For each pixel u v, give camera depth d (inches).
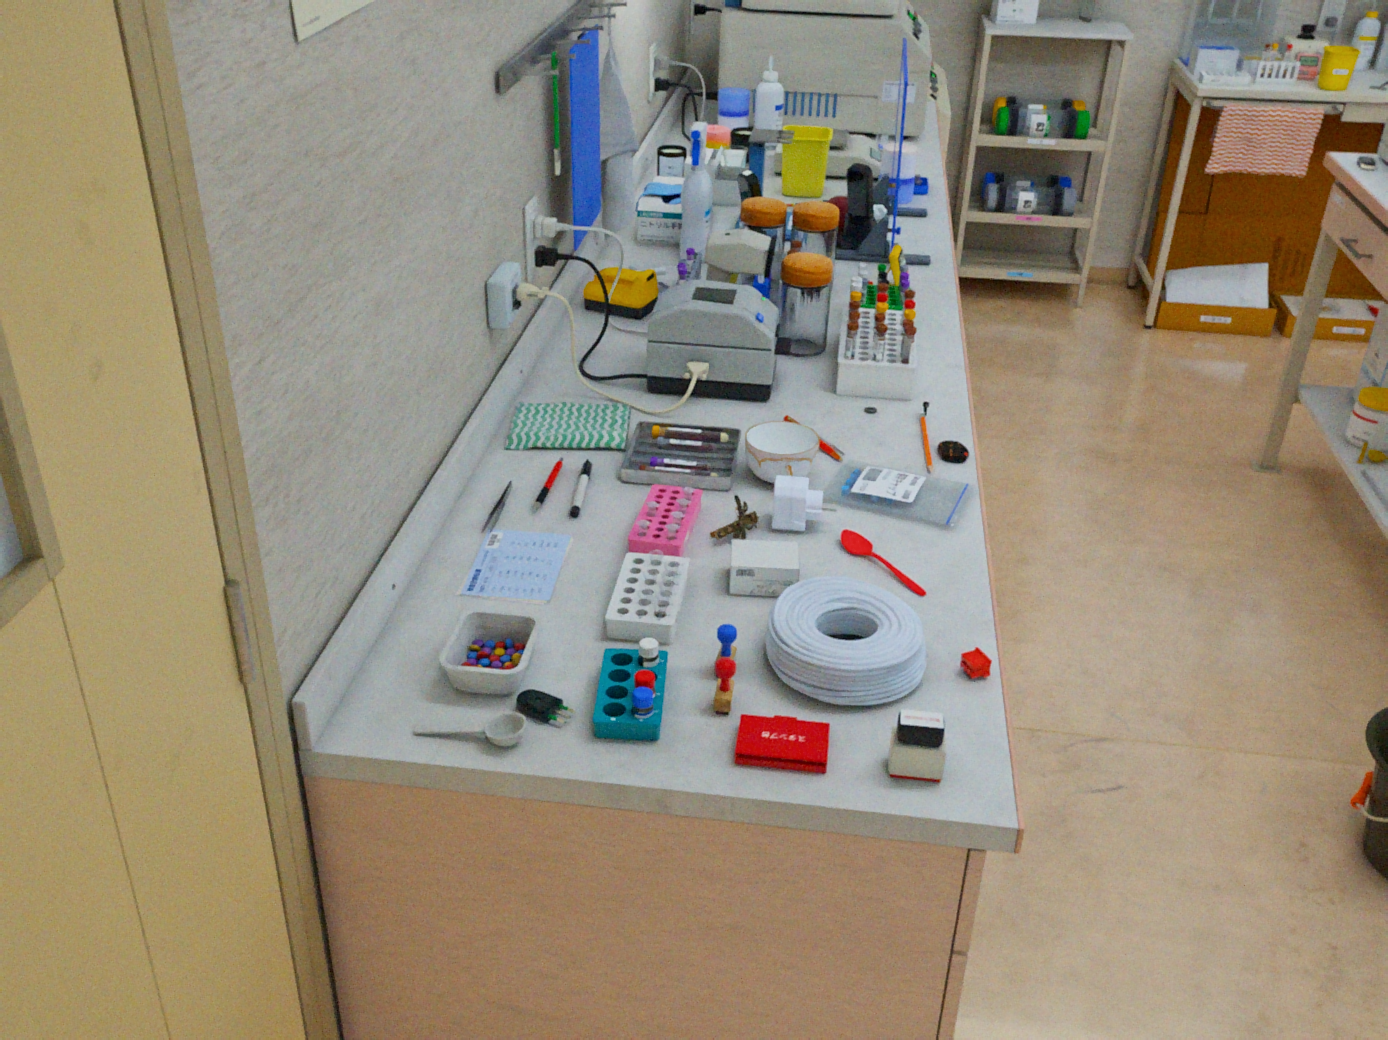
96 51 33.69
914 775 50.33
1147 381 164.62
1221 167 164.57
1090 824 96.76
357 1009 58.45
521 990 56.45
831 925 52.16
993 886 91.26
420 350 62.56
